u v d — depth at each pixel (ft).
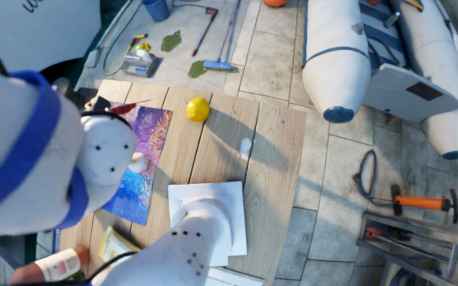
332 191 4.003
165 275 0.370
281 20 5.045
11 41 4.056
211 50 4.775
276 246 1.250
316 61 2.390
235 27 4.955
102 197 0.529
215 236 0.843
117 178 0.596
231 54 4.736
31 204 0.238
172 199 1.268
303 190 4.024
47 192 0.274
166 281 0.359
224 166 1.373
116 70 4.670
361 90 2.171
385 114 4.387
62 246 1.224
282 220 1.289
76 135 0.345
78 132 0.354
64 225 0.363
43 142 0.242
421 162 4.089
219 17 5.061
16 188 0.202
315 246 3.754
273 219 1.292
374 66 3.343
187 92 1.498
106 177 0.539
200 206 1.023
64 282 0.279
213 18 4.996
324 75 2.316
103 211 1.303
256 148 1.398
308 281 3.577
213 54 4.744
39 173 0.246
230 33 4.903
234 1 5.233
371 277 3.507
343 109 2.233
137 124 1.440
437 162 4.072
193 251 0.511
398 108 2.811
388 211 3.853
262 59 4.710
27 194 0.229
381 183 4.006
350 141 4.237
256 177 1.355
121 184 1.339
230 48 4.781
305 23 2.867
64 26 6.405
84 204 0.431
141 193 1.332
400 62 3.360
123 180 1.343
